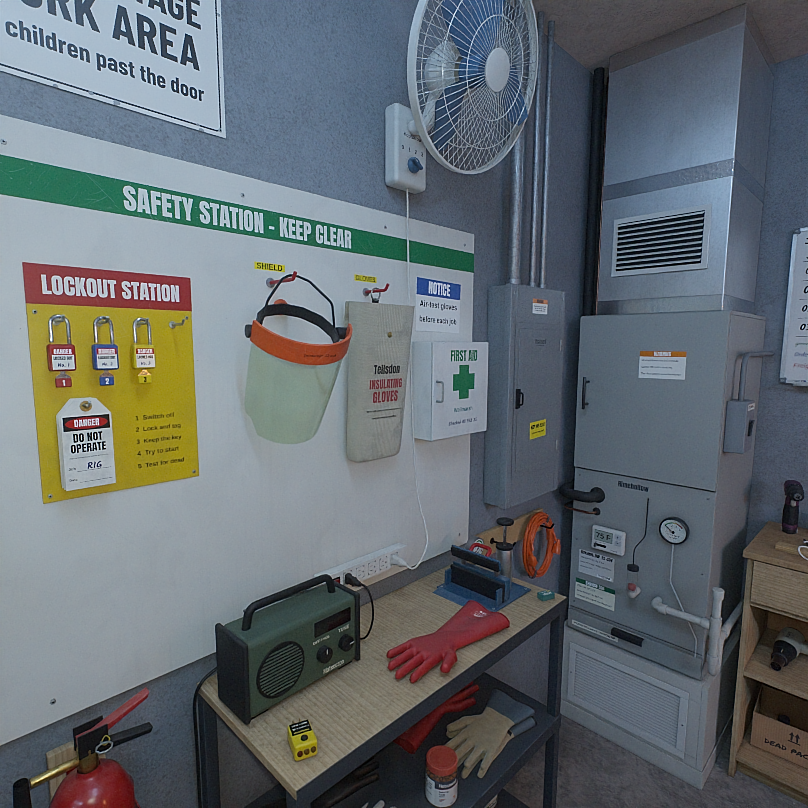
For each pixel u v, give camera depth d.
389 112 1.331
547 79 1.793
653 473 1.938
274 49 1.116
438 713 1.517
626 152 1.970
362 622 1.361
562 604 1.483
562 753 2.068
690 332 1.809
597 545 2.104
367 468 1.397
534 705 1.582
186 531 1.055
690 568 1.886
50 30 0.835
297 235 1.177
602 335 2.030
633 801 1.852
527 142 1.828
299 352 0.979
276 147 1.140
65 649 0.918
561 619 1.499
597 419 2.074
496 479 1.780
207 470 1.076
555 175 1.981
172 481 1.026
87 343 0.897
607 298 2.069
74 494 0.903
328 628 1.114
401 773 1.329
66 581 0.909
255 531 1.170
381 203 1.371
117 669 0.984
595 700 2.172
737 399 1.839
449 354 1.471
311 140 1.202
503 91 1.274
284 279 1.093
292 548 1.246
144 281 0.952
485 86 1.199
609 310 2.067
